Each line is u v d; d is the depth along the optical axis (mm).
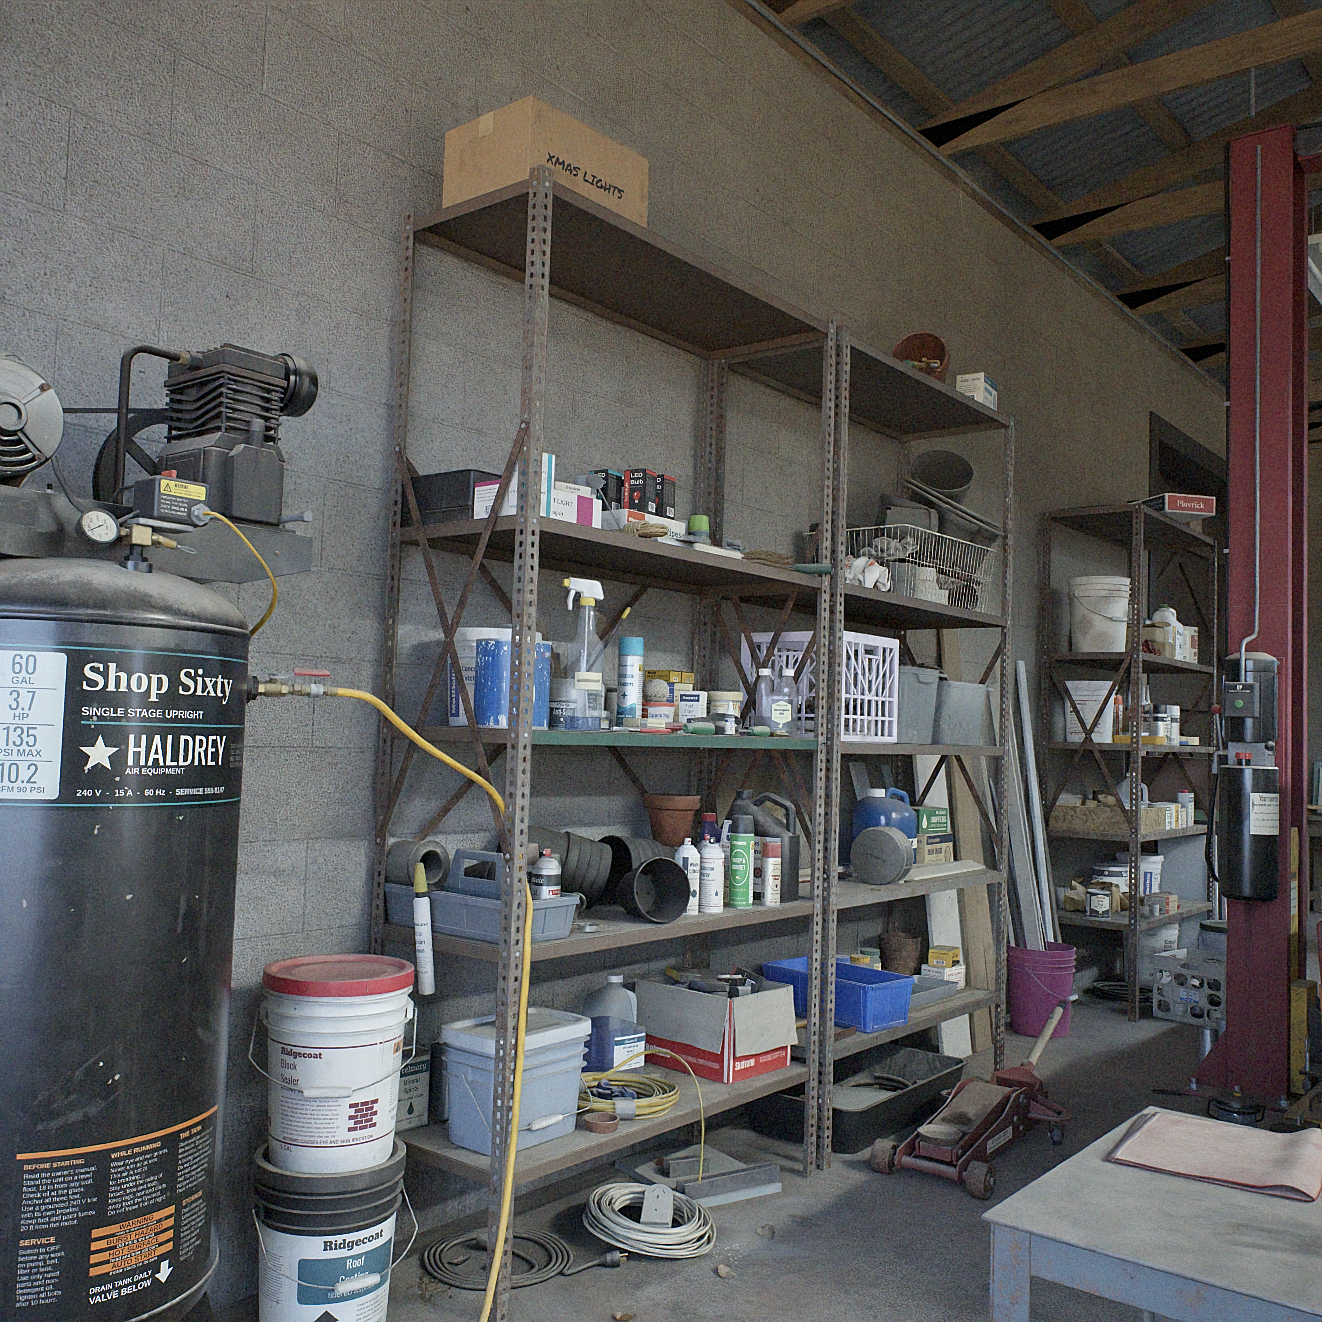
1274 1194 1026
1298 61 5471
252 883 2685
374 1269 2421
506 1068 2597
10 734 1724
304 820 2789
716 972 3716
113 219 2463
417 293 3059
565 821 3443
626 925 2997
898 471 4895
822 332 3622
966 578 4474
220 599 1972
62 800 1737
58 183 2380
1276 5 4998
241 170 2686
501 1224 2527
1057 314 6253
